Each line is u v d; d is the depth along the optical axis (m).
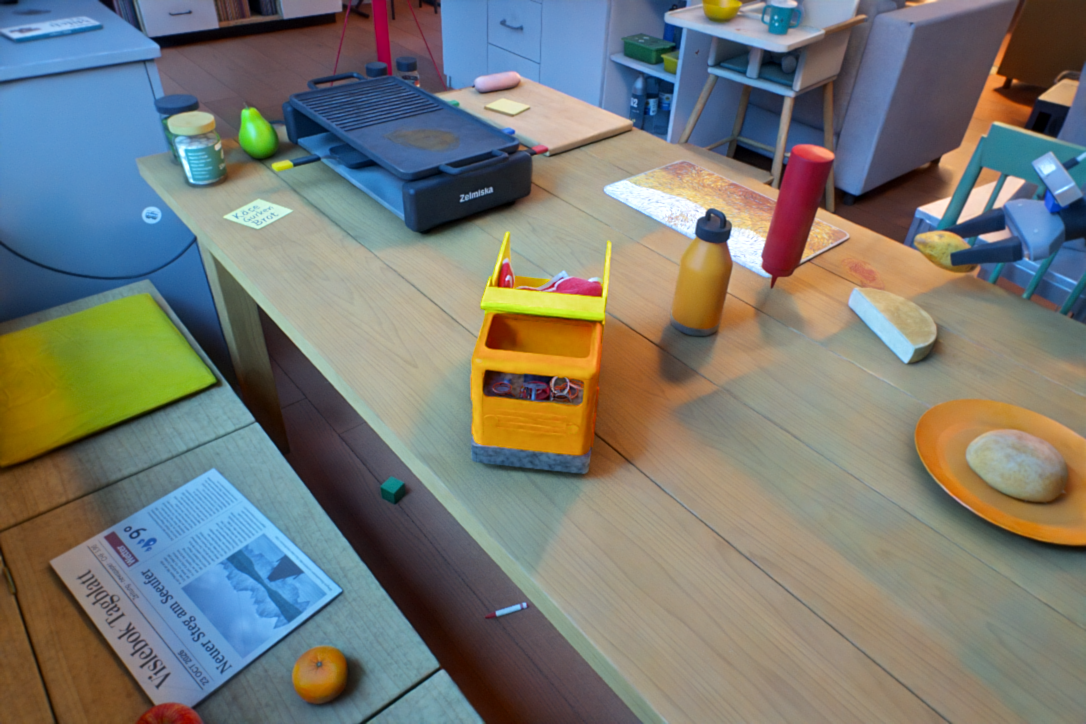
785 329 0.994
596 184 1.327
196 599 0.950
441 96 1.597
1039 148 1.261
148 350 1.289
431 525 1.640
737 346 0.958
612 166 1.392
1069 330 1.023
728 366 0.924
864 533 0.724
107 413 1.177
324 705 0.856
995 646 0.633
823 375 0.919
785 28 2.217
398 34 4.701
